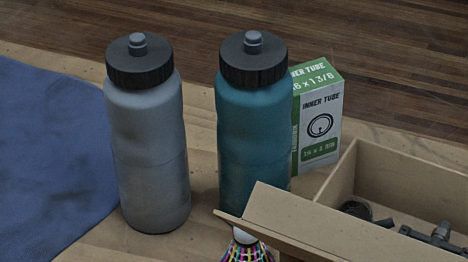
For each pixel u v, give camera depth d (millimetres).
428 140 1021
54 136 1035
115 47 815
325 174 983
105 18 2709
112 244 913
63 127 1047
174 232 924
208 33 2641
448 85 2446
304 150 961
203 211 946
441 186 882
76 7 2757
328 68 935
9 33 2664
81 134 1037
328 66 938
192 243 913
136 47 797
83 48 2599
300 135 943
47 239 917
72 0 2787
